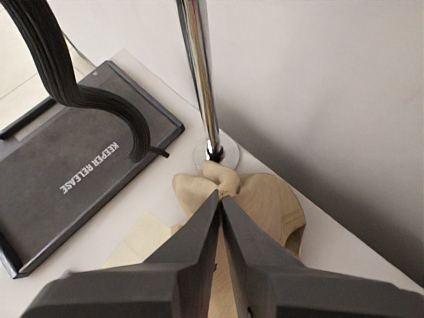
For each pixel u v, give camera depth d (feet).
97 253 0.979
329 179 1.287
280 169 1.668
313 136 1.097
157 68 2.040
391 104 0.724
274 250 0.244
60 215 1.029
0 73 5.332
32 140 1.166
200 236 0.269
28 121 1.196
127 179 1.023
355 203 1.287
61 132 1.165
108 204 1.041
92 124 1.163
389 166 0.914
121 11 1.725
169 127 1.112
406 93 0.673
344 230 0.908
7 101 5.078
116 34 2.217
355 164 1.039
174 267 0.185
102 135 1.137
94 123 1.163
